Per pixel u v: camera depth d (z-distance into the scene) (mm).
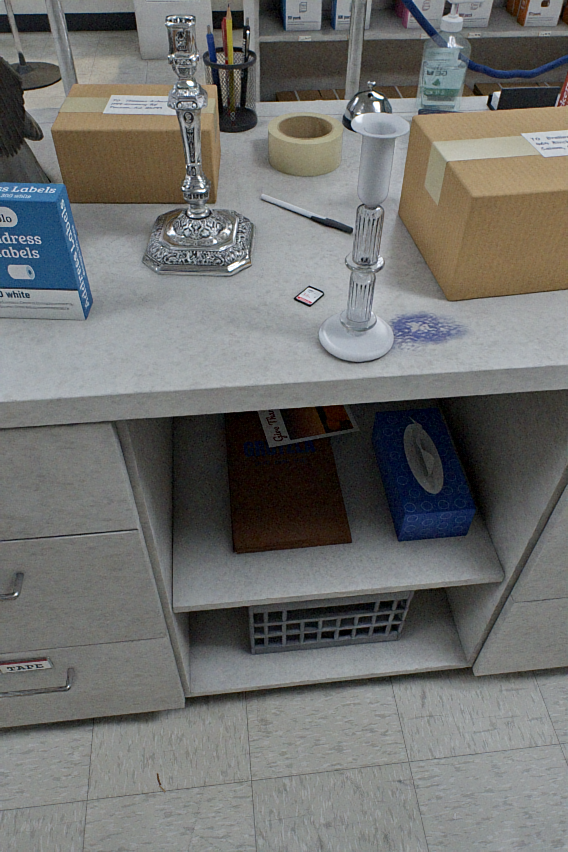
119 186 882
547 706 1365
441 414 1341
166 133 833
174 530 1141
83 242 835
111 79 3626
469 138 758
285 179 956
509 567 1074
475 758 1295
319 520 1133
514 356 700
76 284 694
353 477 1227
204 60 1001
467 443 1223
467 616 1292
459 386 699
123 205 899
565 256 745
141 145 843
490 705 1365
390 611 1247
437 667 1309
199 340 709
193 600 1052
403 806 1236
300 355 695
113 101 885
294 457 1228
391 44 3023
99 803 1231
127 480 766
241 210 895
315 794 1247
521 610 1117
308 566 1097
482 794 1252
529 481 979
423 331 726
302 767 1278
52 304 713
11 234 653
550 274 760
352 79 2276
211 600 1053
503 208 684
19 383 659
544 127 781
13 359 683
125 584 916
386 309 751
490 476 1126
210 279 785
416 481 1123
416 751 1302
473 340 717
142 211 889
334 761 1287
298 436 1262
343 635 1342
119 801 1233
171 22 644
